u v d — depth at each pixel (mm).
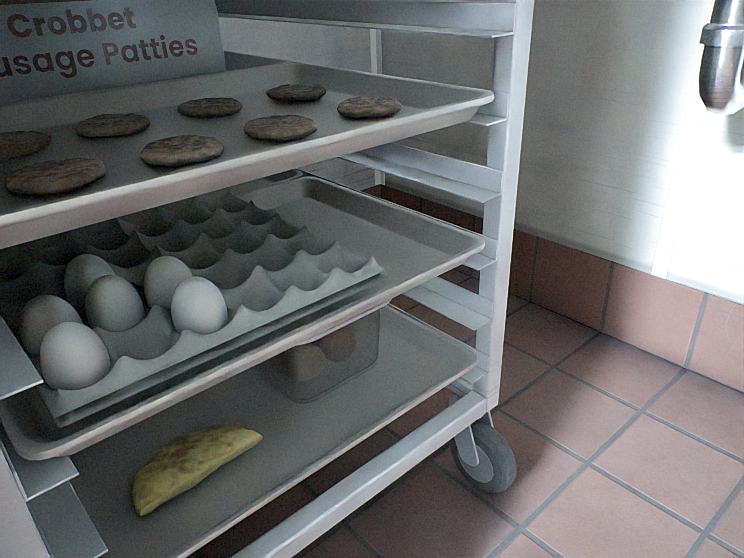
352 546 718
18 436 378
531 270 1182
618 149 963
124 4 637
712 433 868
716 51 585
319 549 716
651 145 921
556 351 1060
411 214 693
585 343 1080
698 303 948
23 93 607
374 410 650
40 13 592
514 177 599
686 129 872
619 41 903
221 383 701
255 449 603
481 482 772
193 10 686
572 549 705
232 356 488
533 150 1085
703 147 865
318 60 1206
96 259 503
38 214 315
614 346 1069
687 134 874
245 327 464
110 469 586
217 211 660
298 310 497
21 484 359
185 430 632
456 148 1224
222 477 571
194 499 549
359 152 744
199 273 547
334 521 592
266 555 541
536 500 770
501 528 734
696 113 855
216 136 529
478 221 1244
